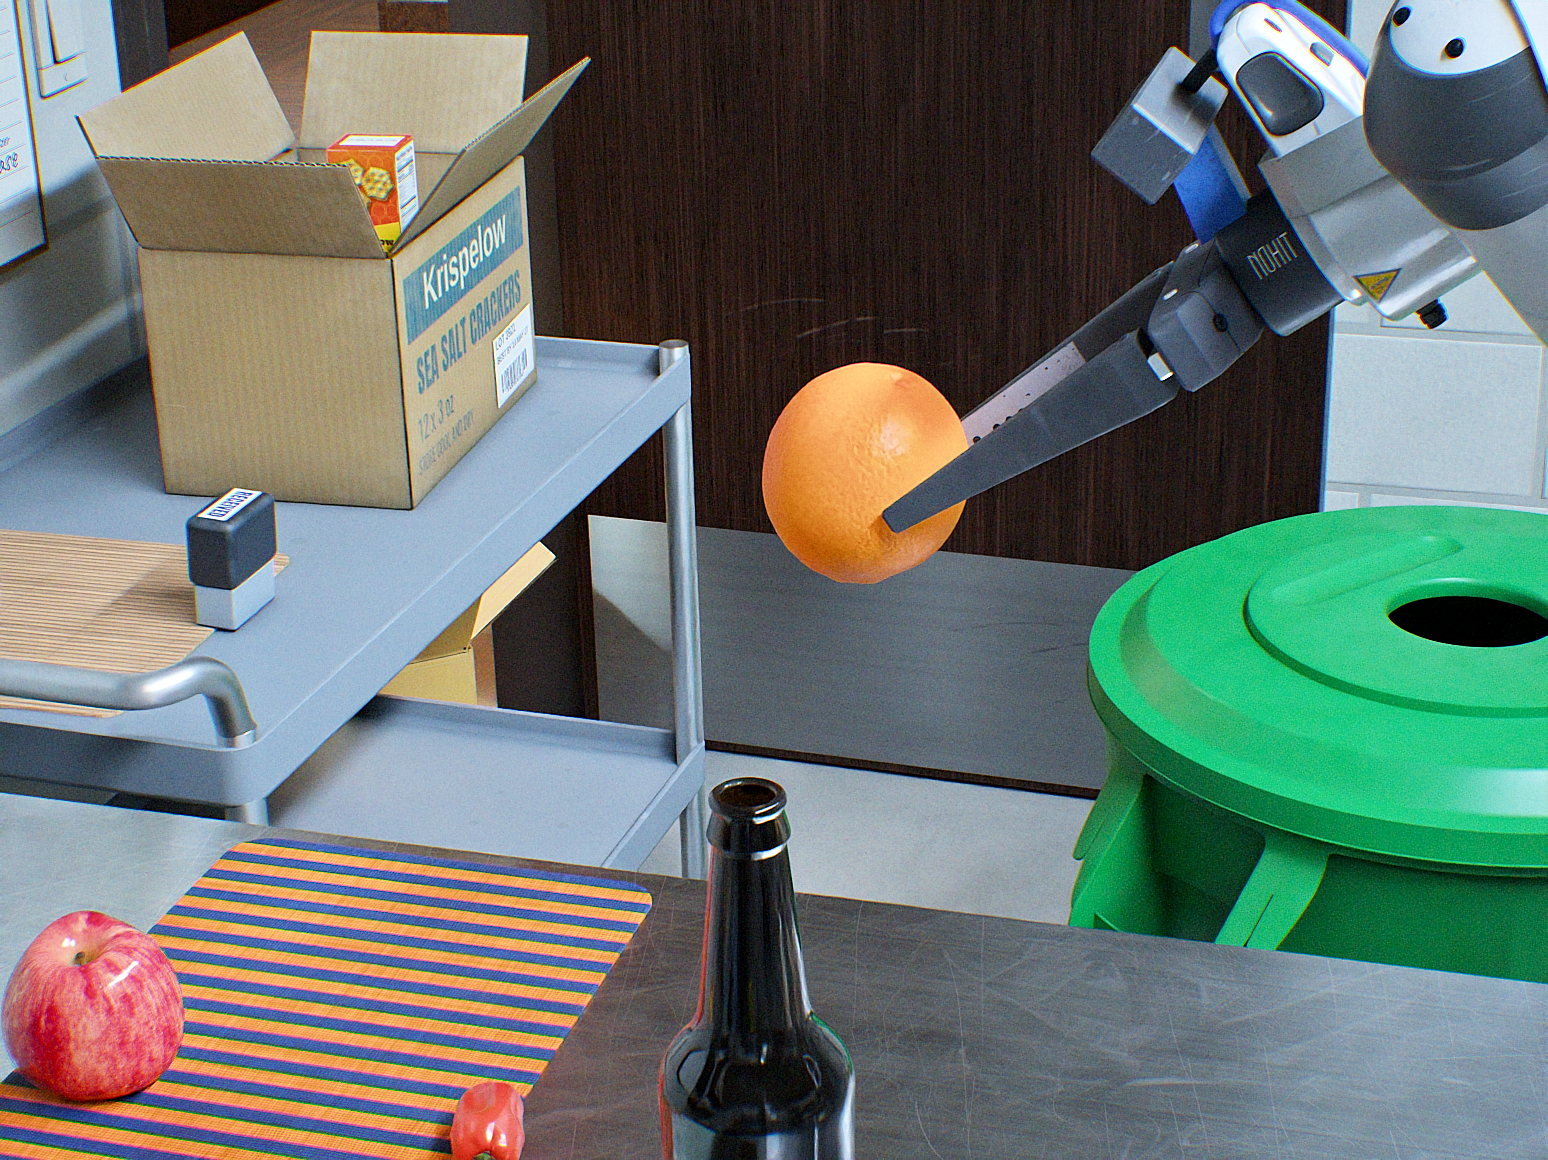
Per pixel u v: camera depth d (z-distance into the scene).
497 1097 1.208
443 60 2.233
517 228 2.209
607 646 3.565
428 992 1.341
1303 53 1.010
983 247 3.195
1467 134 0.862
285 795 2.388
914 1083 1.261
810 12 3.152
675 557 2.340
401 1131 1.232
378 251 1.941
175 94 2.095
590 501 3.492
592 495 3.488
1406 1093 1.244
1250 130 3.044
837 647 3.458
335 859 1.467
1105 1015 1.311
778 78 3.195
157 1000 1.246
